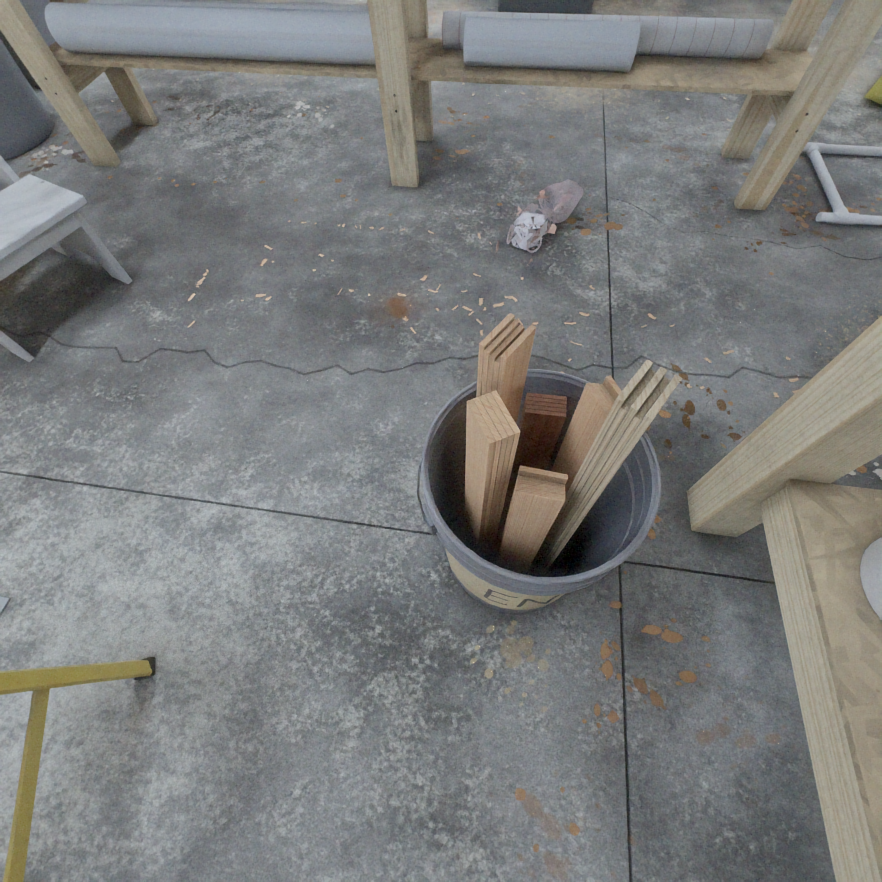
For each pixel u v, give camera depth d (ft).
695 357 3.662
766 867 2.118
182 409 3.528
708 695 2.474
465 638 2.650
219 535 3.004
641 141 5.299
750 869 2.116
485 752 2.369
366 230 4.593
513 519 1.773
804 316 3.857
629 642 2.617
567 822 2.218
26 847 1.720
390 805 2.268
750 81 3.930
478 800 2.270
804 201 4.650
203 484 3.196
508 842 2.186
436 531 1.946
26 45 4.322
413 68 4.218
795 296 3.978
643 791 2.272
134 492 3.182
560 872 2.127
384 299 4.087
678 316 3.893
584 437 1.795
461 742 2.394
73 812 2.284
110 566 2.916
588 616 2.694
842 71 3.581
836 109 5.549
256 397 3.569
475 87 6.070
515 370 1.509
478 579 2.038
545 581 1.629
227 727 2.453
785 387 3.491
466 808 2.255
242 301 4.118
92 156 5.225
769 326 3.810
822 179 4.746
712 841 2.169
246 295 4.156
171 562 2.920
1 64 5.055
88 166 5.319
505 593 2.050
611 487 2.279
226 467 3.260
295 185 5.023
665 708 2.448
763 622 2.654
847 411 1.757
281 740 2.418
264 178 5.107
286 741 2.415
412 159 4.689
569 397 2.186
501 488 1.699
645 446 1.921
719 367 3.606
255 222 4.704
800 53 4.175
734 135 4.885
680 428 3.331
